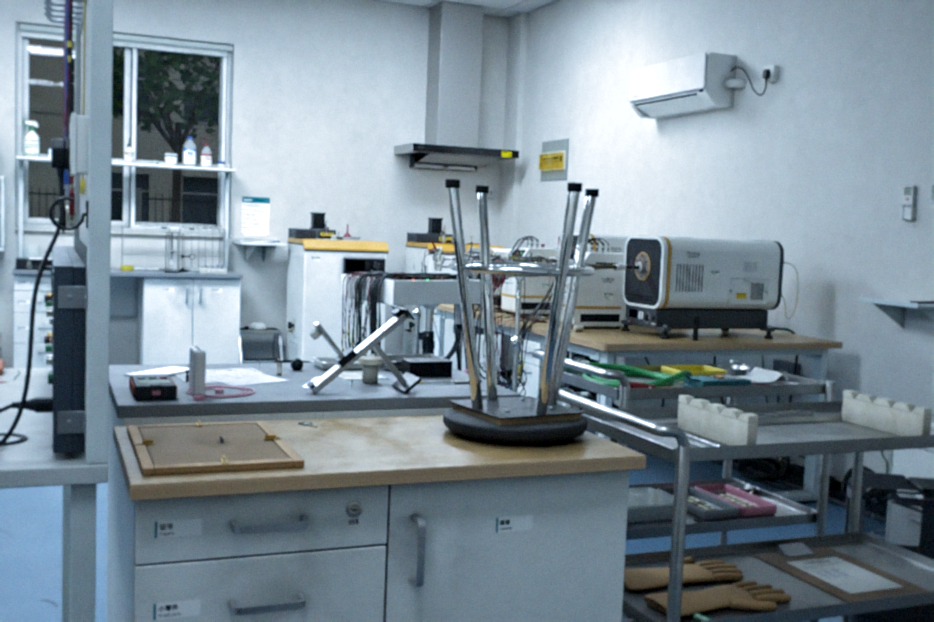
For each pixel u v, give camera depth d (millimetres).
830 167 5025
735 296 4729
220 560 1579
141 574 1534
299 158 7882
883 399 2235
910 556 2438
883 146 4706
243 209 7752
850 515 2592
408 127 8193
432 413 2177
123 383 2185
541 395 1874
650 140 6534
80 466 1459
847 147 4918
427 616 1721
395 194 8203
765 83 5403
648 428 1870
